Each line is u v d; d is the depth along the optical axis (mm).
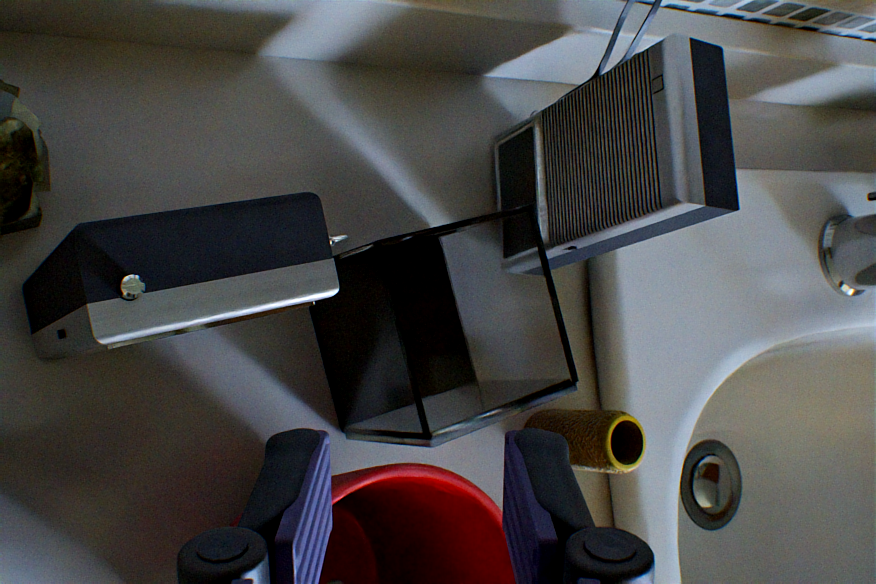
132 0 312
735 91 524
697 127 333
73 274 224
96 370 332
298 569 151
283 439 181
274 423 366
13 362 318
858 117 612
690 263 481
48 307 273
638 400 449
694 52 341
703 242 488
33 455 317
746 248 506
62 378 325
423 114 423
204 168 363
